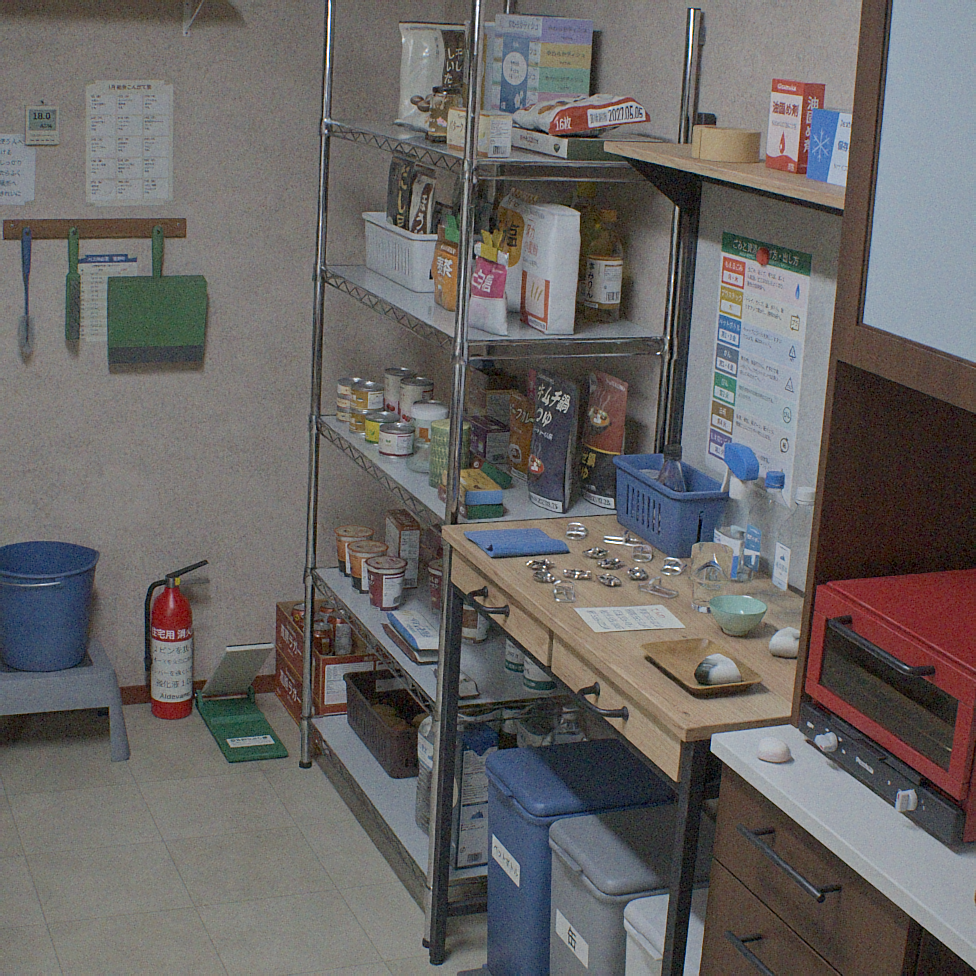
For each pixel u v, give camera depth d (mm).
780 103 2757
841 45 2784
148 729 4424
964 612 2201
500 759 3267
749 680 2521
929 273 2071
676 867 2445
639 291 3489
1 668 4171
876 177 2158
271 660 4688
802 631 2359
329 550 4667
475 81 3047
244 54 4240
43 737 4333
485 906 3429
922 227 2078
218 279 4366
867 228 2178
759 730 2374
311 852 3847
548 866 3137
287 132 4331
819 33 2841
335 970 3380
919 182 2078
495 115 3142
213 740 4386
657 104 3376
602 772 3235
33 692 4127
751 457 2946
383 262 3828
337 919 3571
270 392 4493
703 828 3032
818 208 2825
